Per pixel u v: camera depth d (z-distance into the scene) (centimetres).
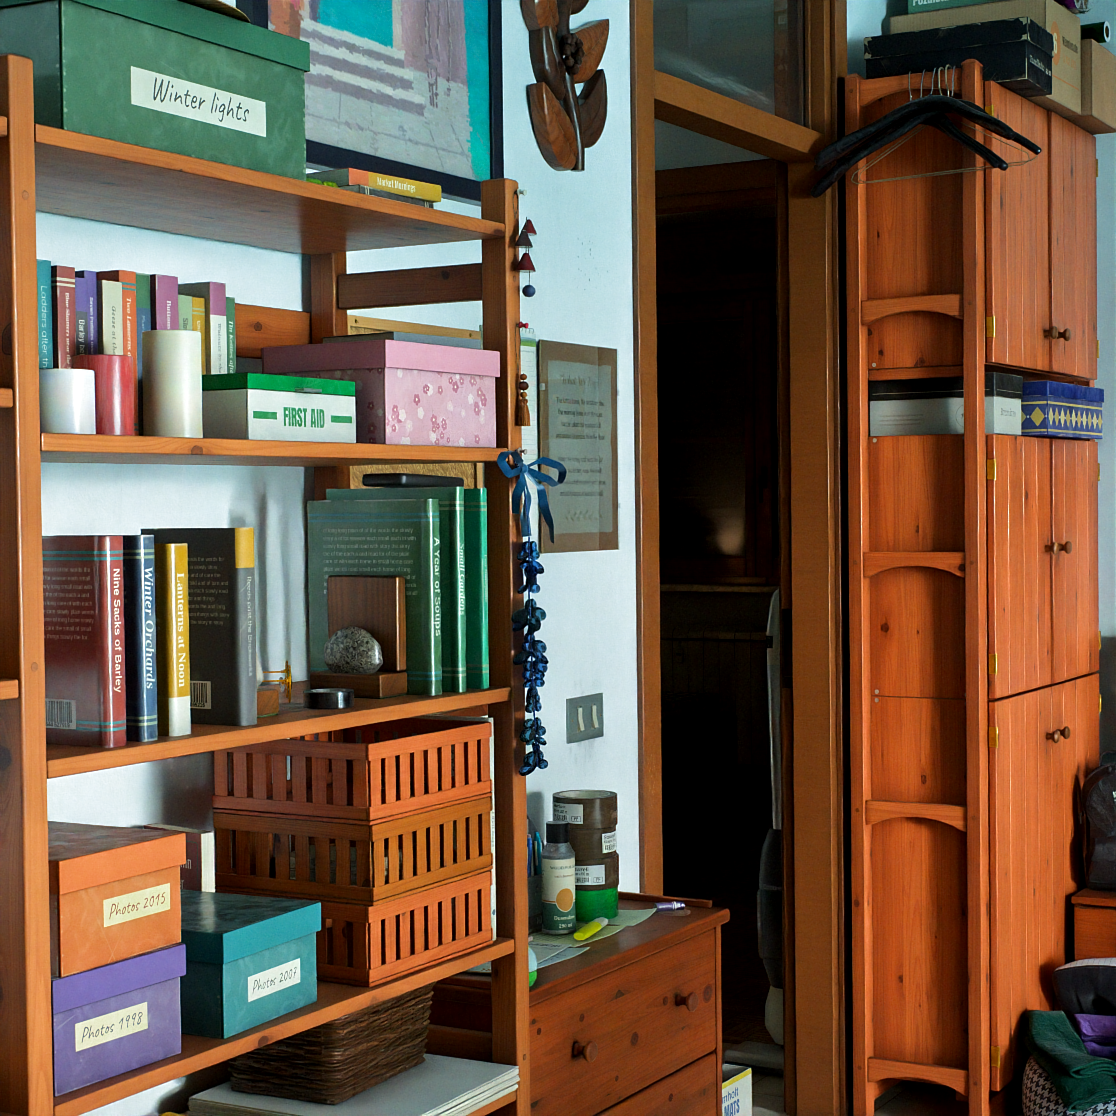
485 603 262.2
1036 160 454.9
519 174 330.1
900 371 440.2
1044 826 461.7
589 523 348.5
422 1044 265.6
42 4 196.1
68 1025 197.9
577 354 344.7
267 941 223.5
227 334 244.0
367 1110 246.6
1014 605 442.2
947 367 434.9
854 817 443.6
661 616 967.0
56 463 239.8
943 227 434.2
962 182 427.1
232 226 249.7
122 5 201.9
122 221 244.2
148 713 207.5
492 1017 268.2
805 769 446.9
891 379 441.4
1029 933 452.2
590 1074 291.6
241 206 233.3
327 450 230.3
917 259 437.3
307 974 231.5
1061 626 470.7
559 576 341.7
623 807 361.5
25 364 189.5
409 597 254.4
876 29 465.6
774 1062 482.5
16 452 188.9
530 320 333.3
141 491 252.5
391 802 242.6
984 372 434.3
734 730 840.0
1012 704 441.2
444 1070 263.7
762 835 834.2
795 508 446.2
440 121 305.8
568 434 342.0
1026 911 450.4
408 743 245.4
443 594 257.9
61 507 240.5
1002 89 433.9
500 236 262.5
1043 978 461.4
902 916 443.6
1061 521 470.4
